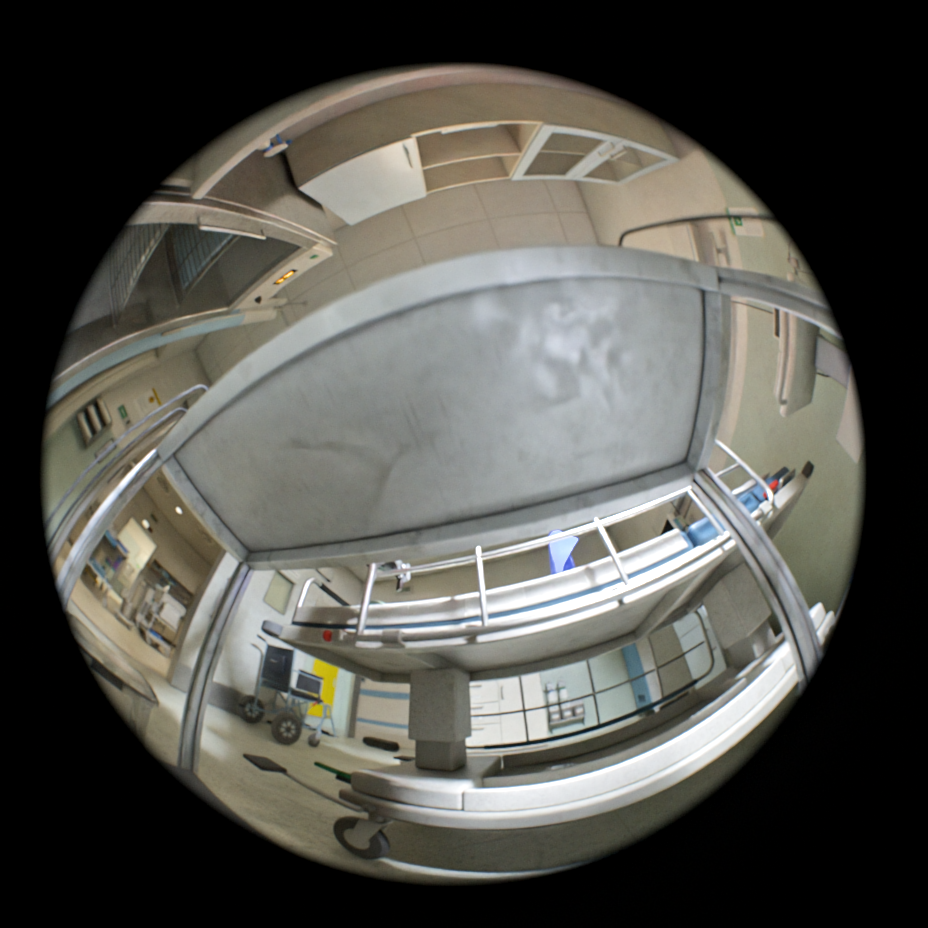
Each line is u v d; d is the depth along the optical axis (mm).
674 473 351
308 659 2237
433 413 313
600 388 290
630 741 352
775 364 374
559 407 308
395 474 368
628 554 502
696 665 690
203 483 373
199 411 244
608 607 405
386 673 962
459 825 128
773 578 125
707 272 133
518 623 427
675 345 239
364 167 400
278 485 377
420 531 432
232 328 1572
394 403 304
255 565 480
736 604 358
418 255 1447
